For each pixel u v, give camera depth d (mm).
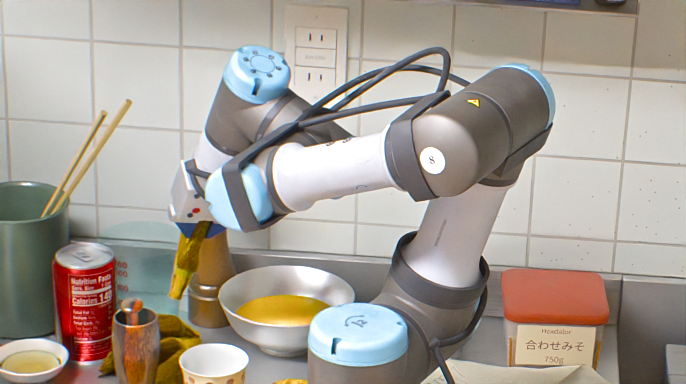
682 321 2118
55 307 1926
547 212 2078
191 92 2016
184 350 1941
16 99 2020
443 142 1520
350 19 1981
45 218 1930
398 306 1692
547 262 2105
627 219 2081
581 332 1977
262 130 1729
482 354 2031
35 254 1939
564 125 2033
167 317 1964
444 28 1985
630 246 2096
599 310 1980
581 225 2085
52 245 1951
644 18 1980
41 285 1959
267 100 1727
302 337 1945
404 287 1698
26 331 1972
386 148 1556
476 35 1988
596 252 2099
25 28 1984
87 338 1924
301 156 1613
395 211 2078
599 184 2063
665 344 2131
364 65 2003
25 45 1993
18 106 2023
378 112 2026
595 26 1984
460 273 1695
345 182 1592
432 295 1687
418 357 1671
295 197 1620
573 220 2082
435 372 1978
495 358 2025
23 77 2009
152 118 2029
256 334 1943
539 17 1980
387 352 1612
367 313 1654
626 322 2119
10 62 2001
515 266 2110
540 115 1630
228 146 1763
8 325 1965
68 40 1990
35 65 2003
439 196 1559
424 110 1558
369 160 1572
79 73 2007
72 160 2051
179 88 2014
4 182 2004
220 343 2007
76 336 1922
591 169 2055
